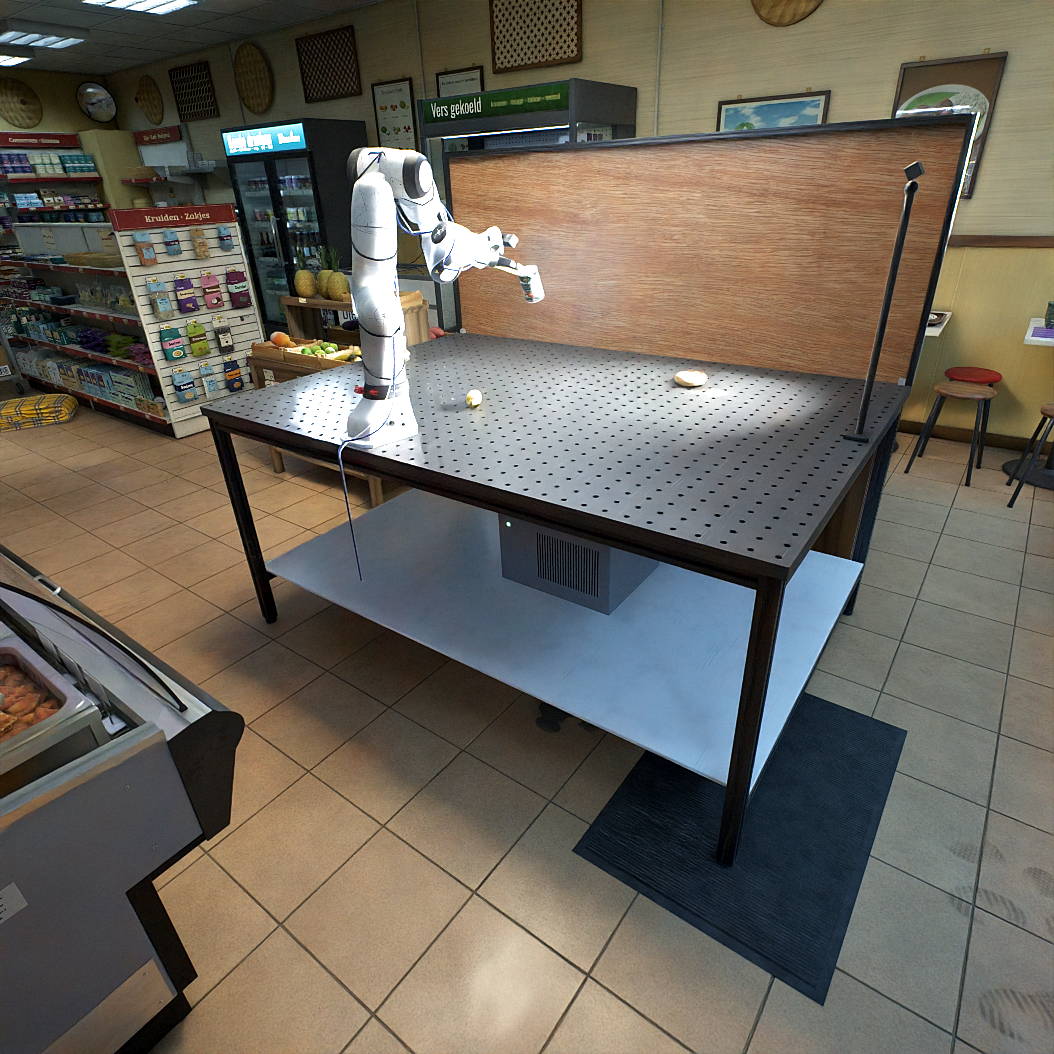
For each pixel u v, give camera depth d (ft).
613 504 4.554
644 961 4.582
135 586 9.233
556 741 6.403
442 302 16.521
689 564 4.186
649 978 4.483
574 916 4.879
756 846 5.316
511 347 8.968
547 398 6.817
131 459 13.702
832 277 6.796
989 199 11.219
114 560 9.917
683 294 7.780
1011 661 7.187
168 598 8.928
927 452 12.481
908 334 6.605
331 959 4.671
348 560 8.140
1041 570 8.756
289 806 5.842
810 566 7.629
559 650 6.436
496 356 8.538
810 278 6.919
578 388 7.100
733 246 7.238
